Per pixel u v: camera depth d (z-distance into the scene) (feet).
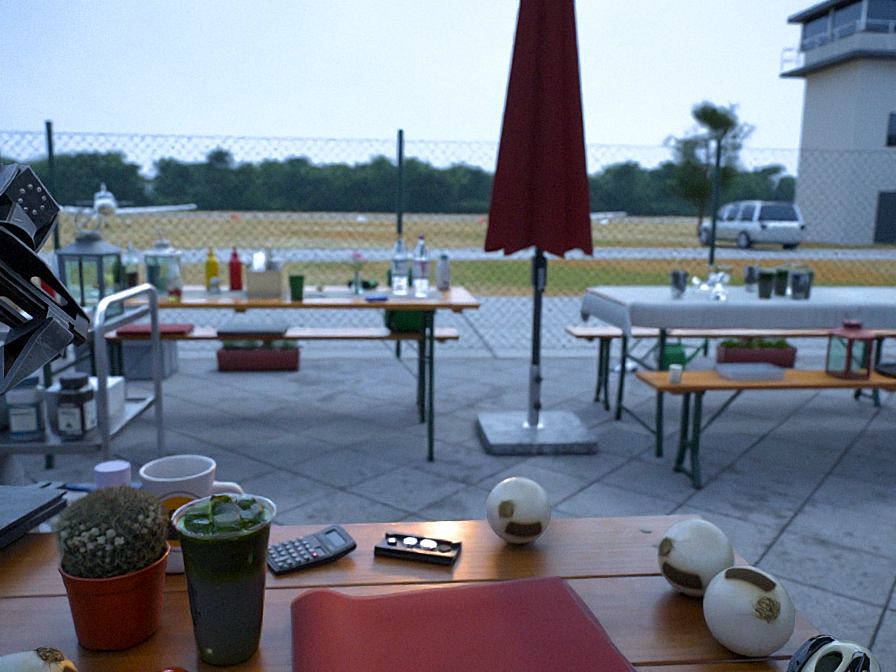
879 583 8.048
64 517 2.340
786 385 10.529
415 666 2.330
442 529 3.366
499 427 12.826
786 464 11.802
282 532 3.312
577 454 12.138
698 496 10.423
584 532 3.356
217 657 2.330
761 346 19.107
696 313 11.594
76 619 2.402
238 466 11.360
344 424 13.618
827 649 1.869
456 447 12.402
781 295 12.849
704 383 10.483
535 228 11.842
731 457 12.097
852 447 12.700
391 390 16.184
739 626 2.367
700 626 2.610
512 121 12.156
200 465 3.103
